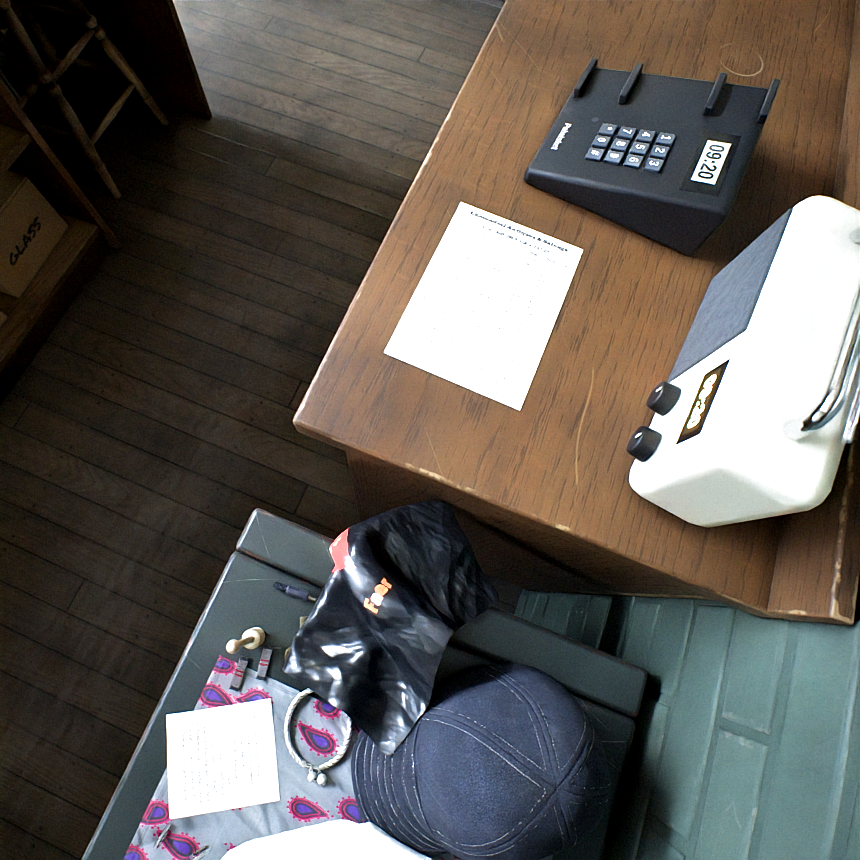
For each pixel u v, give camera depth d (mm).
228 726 550
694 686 533
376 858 504
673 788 502
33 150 1217
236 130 1734
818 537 423
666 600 652
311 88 1804
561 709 478
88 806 1129
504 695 497
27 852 1097
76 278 1491
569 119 587
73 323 1493
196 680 564
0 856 1093
